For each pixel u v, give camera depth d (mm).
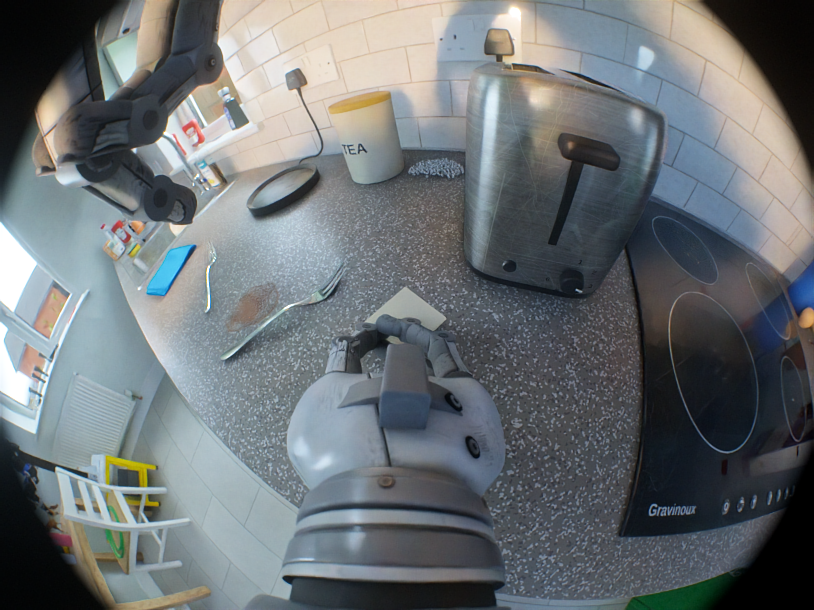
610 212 125
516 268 206
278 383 220
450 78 305
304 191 419
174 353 268
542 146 113
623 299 206
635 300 202
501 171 140
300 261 313
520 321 216
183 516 762
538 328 209
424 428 68
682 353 153
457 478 58
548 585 90
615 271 226
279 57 309
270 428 195
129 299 418
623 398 157
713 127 117
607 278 223
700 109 115
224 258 367
